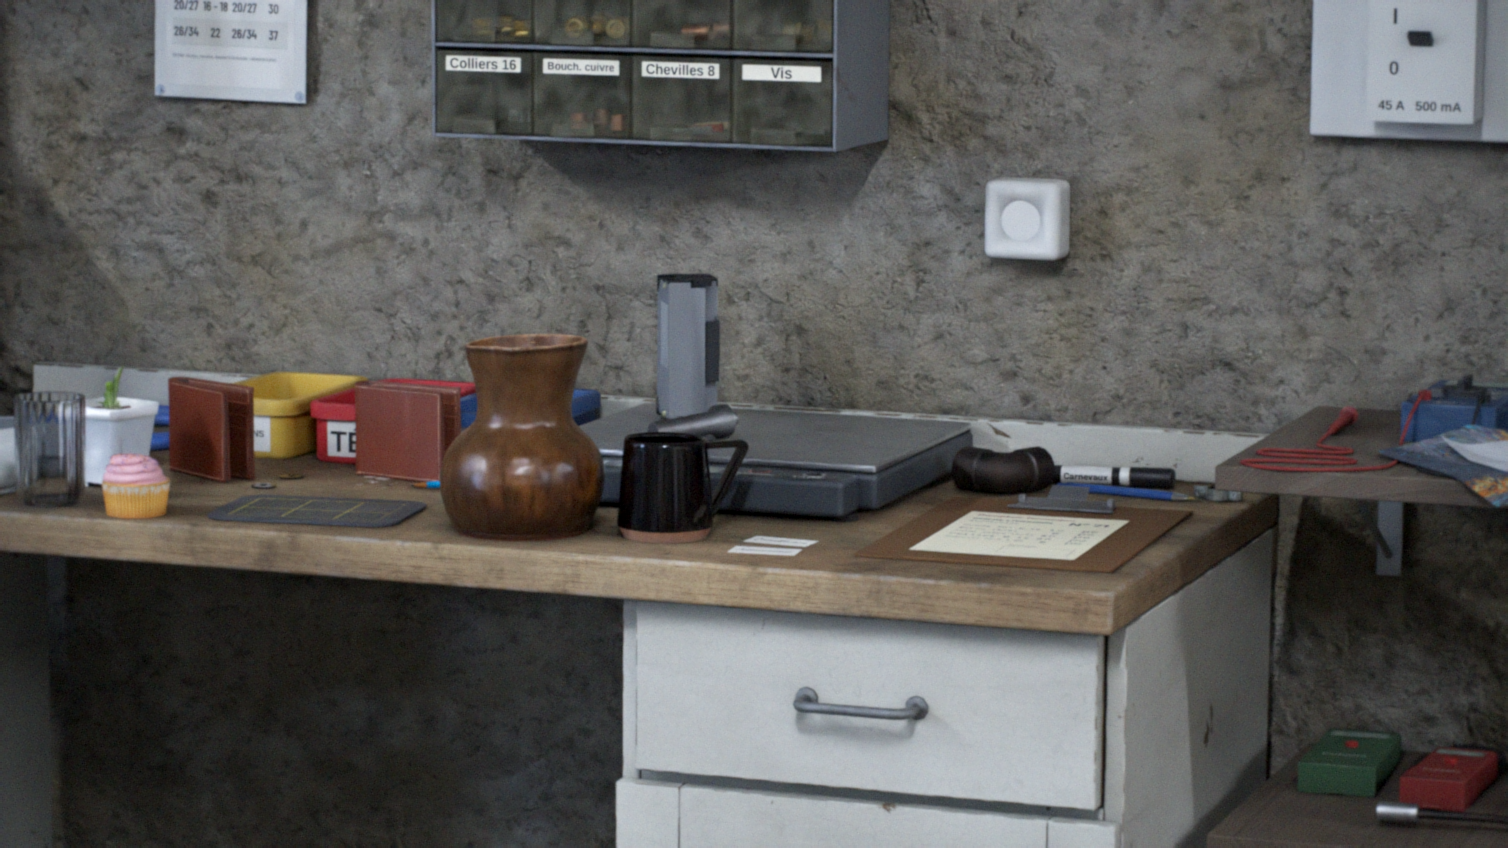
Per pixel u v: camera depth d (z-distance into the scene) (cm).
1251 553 408.2
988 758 370.8
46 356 462.9
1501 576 411.8
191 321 456.8
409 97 444.7
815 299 432.0
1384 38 401.2
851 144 416.1
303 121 449.2
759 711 377.6
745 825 379.5
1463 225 409.0
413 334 449.1
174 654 462.7
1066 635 366.9
